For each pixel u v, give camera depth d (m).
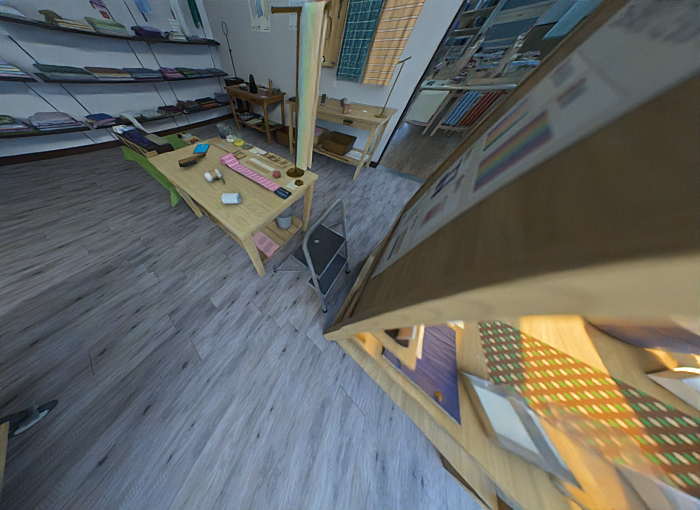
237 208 0.932
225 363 1.033
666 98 0.164
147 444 0.884
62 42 2.284
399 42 1.624
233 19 2.725
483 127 0.555
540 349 0.547
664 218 0.104
